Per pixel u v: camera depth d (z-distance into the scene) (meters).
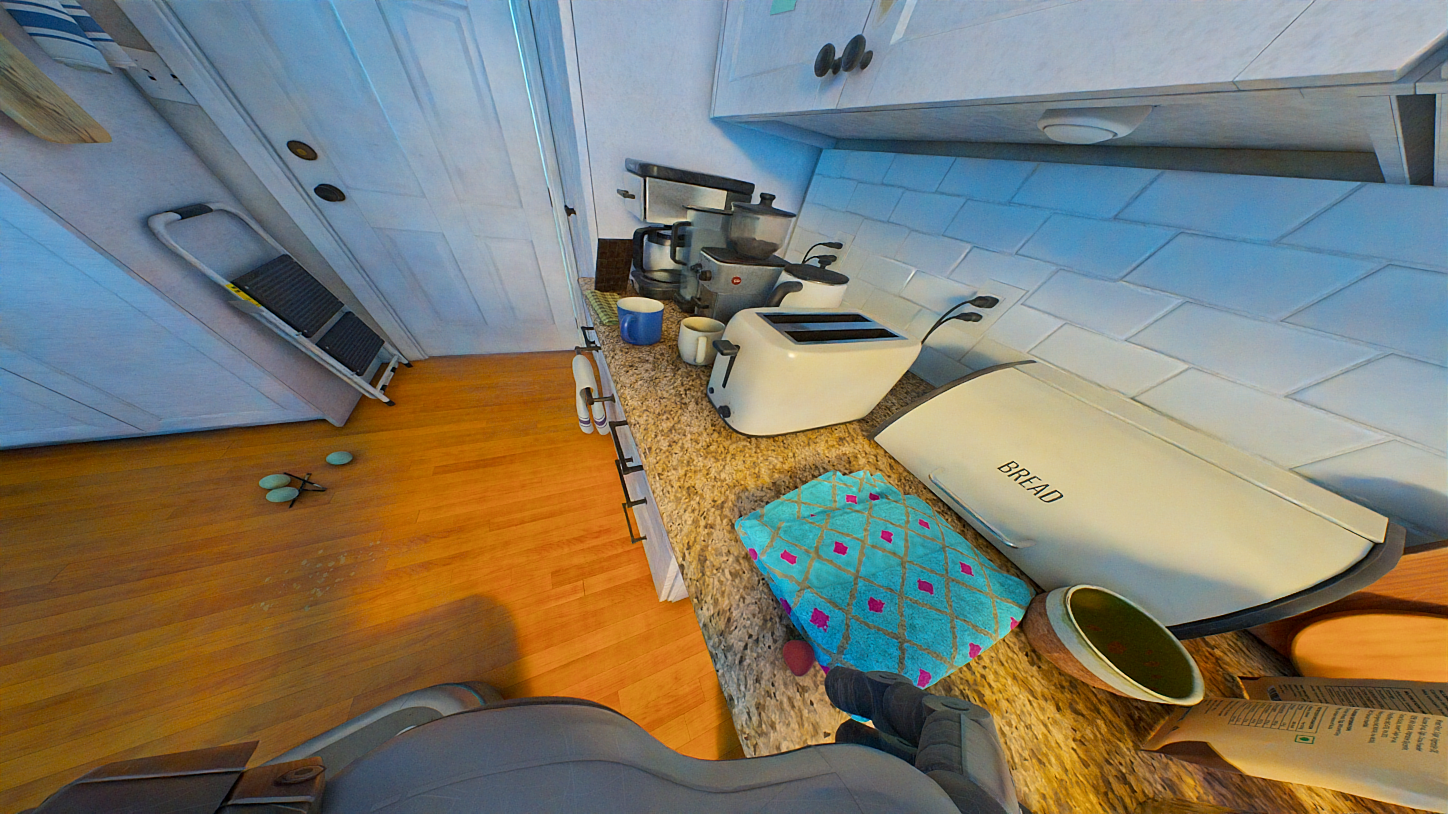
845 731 0.112
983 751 0.071
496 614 0.878
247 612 0.800
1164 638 0.256
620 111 0.656
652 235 0.737
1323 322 0.324
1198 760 0.219
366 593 0.869
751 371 0.371
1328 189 0.310
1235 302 0.365
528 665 0.805
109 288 0.762
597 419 0.923
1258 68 0.176
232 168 1.017
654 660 0.853
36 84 0.642
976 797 0.055
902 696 0.100
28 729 0.616
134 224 0.787
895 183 0.681
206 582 0.834
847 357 0.363
